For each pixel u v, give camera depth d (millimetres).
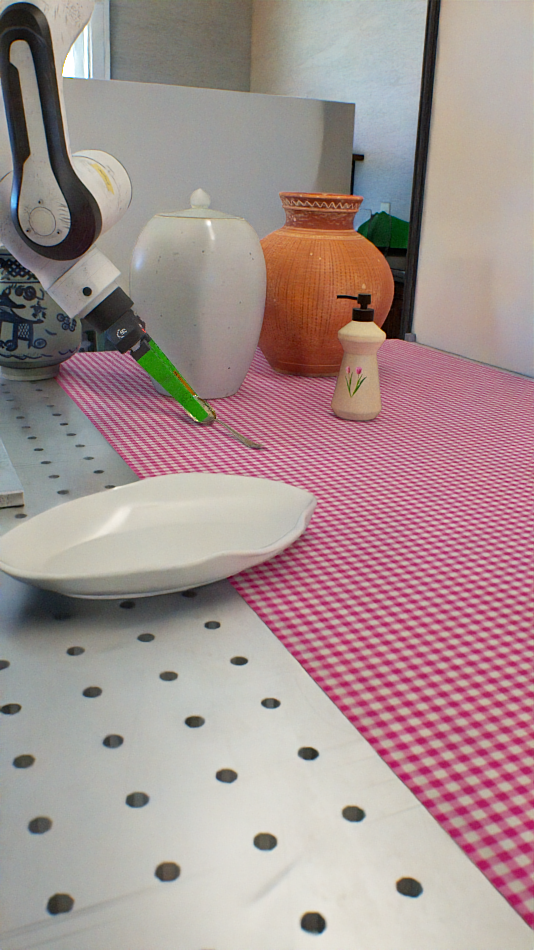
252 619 591
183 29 4115
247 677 519
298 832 392
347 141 2236
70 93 1894
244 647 553
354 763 442
